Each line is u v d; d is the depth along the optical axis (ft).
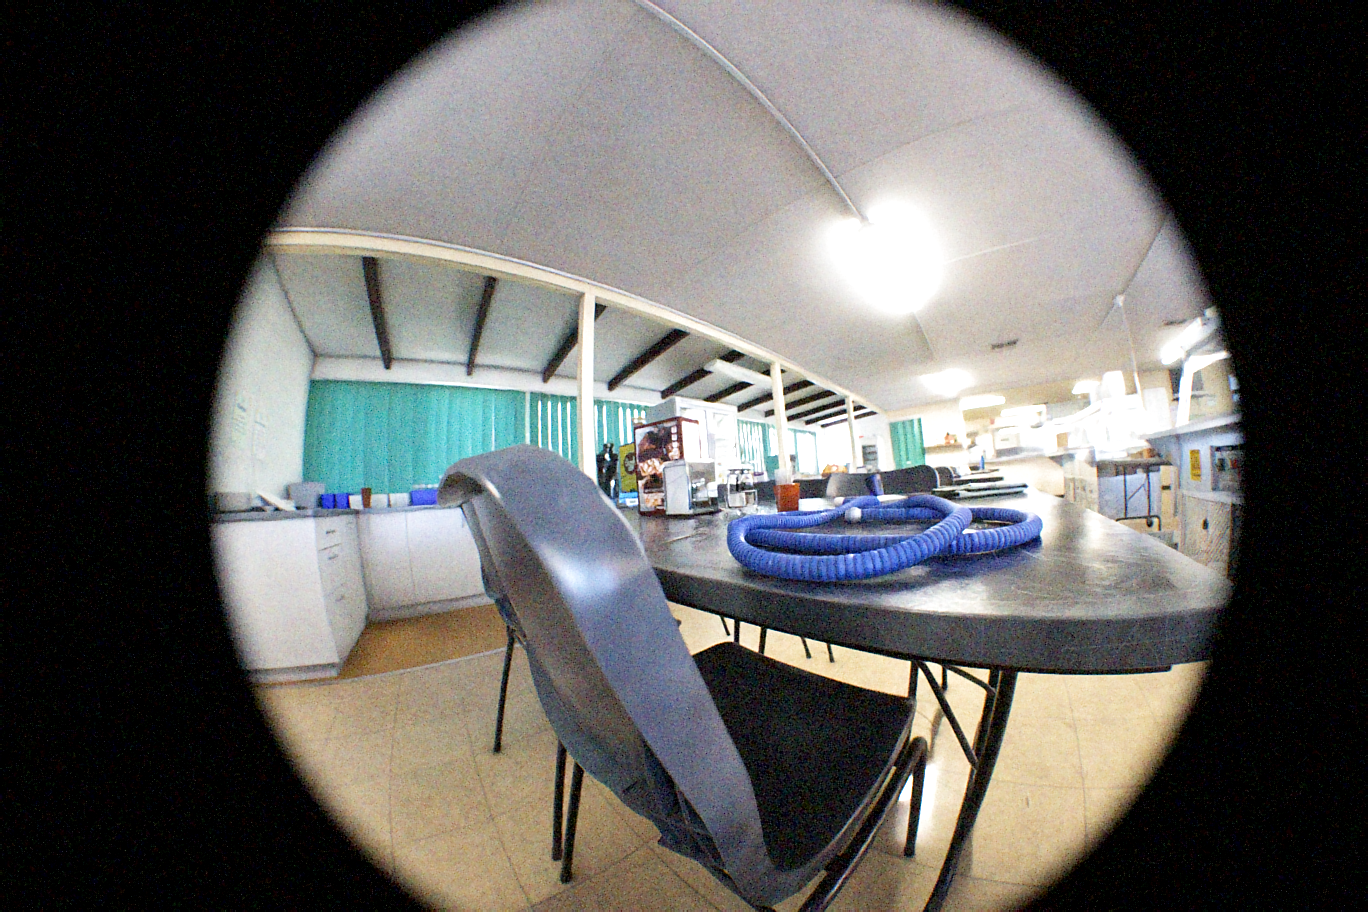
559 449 10.959
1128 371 11.014
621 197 4.277
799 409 21.405
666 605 0.329
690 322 8.800
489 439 9.114
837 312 8.879
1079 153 1.997
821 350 11.822
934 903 0.643
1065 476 10.606
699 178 4.094
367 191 2.201
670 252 5.927
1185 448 2.334
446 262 4.227
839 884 0.524
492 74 1.597
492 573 1.952
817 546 0.901
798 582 0.661
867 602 0.499
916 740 1.061
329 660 2.519
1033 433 24.519
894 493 3.382
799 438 23.633
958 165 3.314
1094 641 0.248
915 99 2.359
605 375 12.095
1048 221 3.822
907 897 0.892
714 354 11.814
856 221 5.100
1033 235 4.379
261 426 2.715
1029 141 2.314
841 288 7.572
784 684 1.637
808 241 5.783
